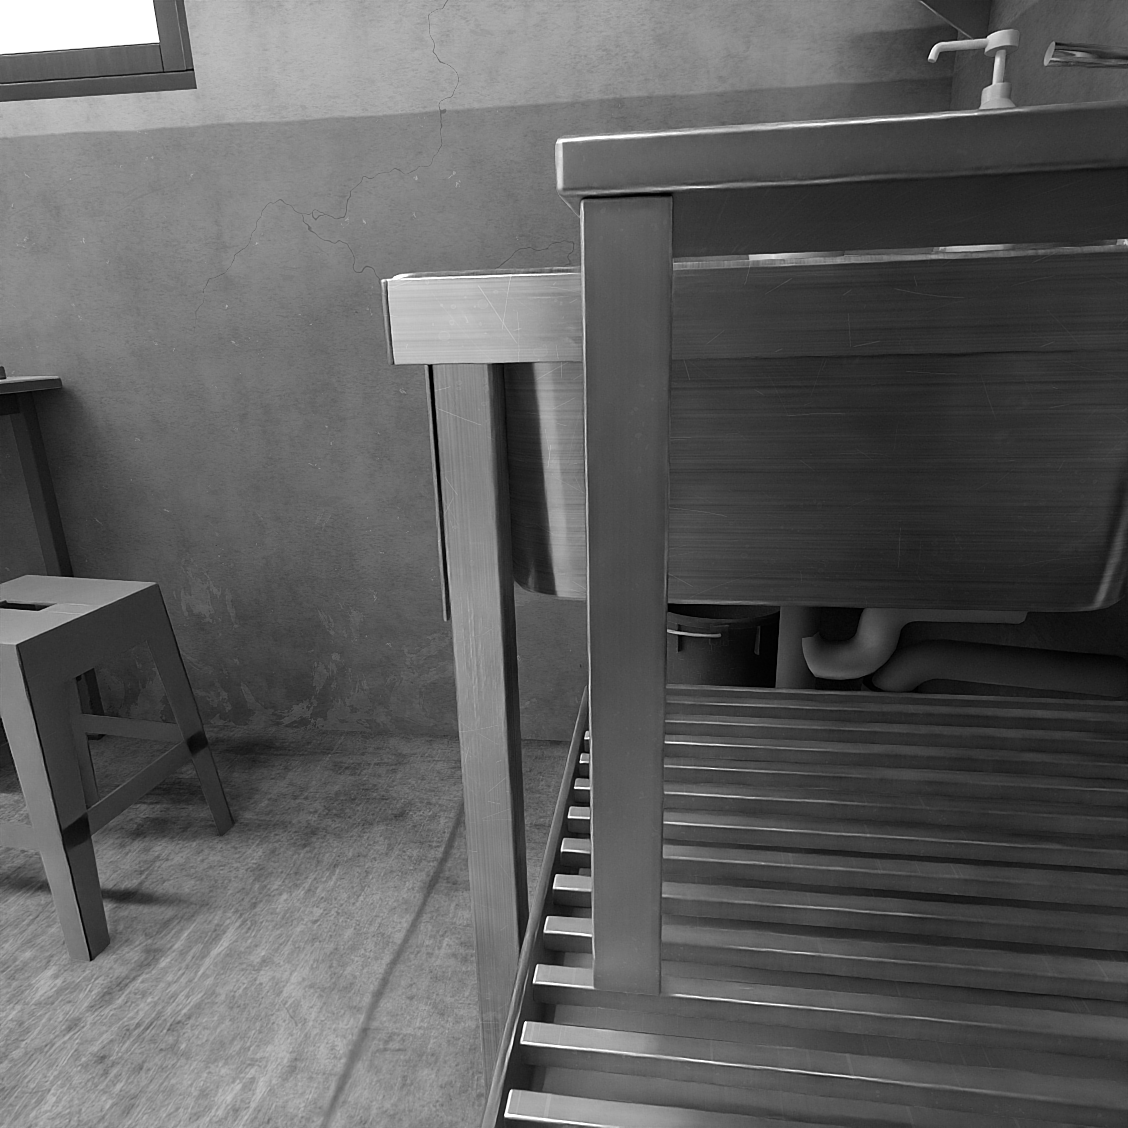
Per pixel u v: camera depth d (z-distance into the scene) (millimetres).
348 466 1479
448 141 1286
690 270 406
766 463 472
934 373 441
